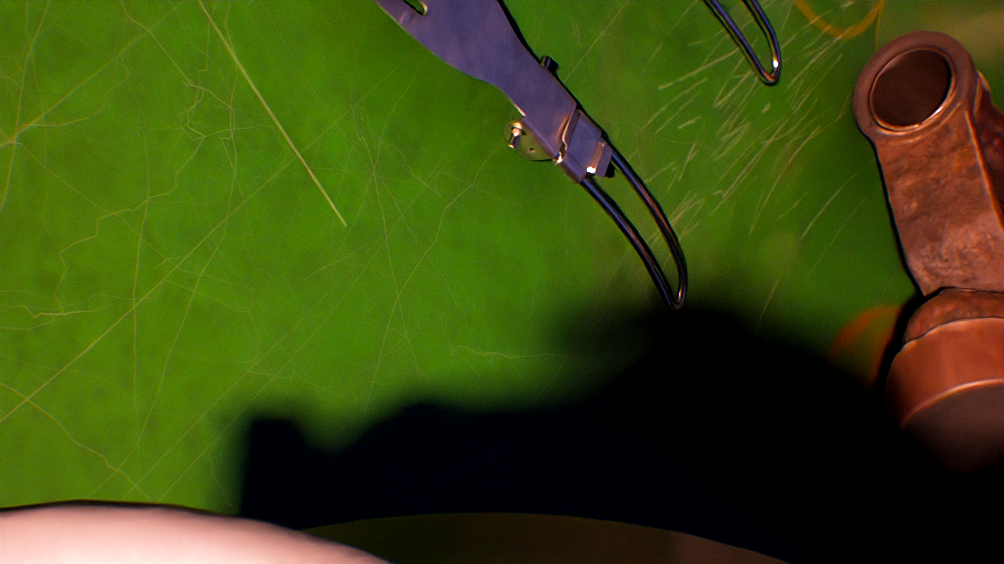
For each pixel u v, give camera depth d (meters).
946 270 0.525
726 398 0.511
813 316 0.542
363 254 0.417
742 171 0.520
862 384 0.560
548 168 0.462
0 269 0.351
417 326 0.428
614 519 0.476
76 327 0.362
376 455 0.418
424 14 0.415
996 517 0.531
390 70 0.425
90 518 0.066
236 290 0.391
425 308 0.430
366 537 0.088
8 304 0.352
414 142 0.429
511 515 0.091
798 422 0.535
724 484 0.509
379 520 0.091
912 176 0.536
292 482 0.400
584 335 0.470
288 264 0.401
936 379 0.476
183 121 0.382
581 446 0.468
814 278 0.543
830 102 0.552
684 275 0.491
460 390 0.437
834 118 0.553
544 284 0.460
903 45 0.554
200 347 0.384
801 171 0.540
